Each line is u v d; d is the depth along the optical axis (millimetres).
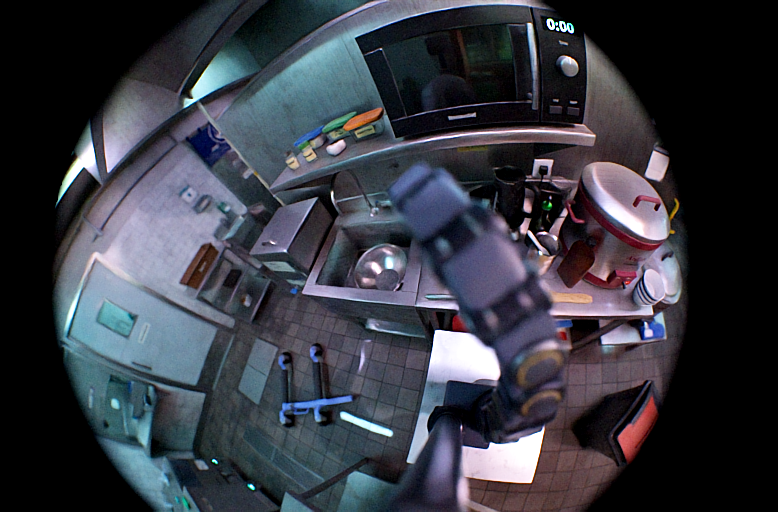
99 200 766
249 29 609
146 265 1340
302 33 692
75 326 555
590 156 447
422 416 498
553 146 394
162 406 1291
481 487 720
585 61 104
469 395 347
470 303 123
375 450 1105
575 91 171
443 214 137
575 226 443
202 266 1648
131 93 282
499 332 120
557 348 104
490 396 285
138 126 405
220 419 1690
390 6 281
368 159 482
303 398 1522
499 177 590
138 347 1223
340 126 587
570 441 623
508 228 704
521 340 113
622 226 261
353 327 1726
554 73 167
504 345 118
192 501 488
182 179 1596
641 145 241
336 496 959
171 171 1454
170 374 1516
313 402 1315
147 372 1263
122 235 1070
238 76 769
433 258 135
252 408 1637
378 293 801
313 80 557
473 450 389
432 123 366
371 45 242
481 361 517
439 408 351
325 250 1089
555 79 176
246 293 2275
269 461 1258
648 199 185
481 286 119
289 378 1684
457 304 138
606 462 365
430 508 53
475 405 330
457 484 78
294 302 2197
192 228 1803
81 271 656
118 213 997
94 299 809
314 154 586
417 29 197
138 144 434
